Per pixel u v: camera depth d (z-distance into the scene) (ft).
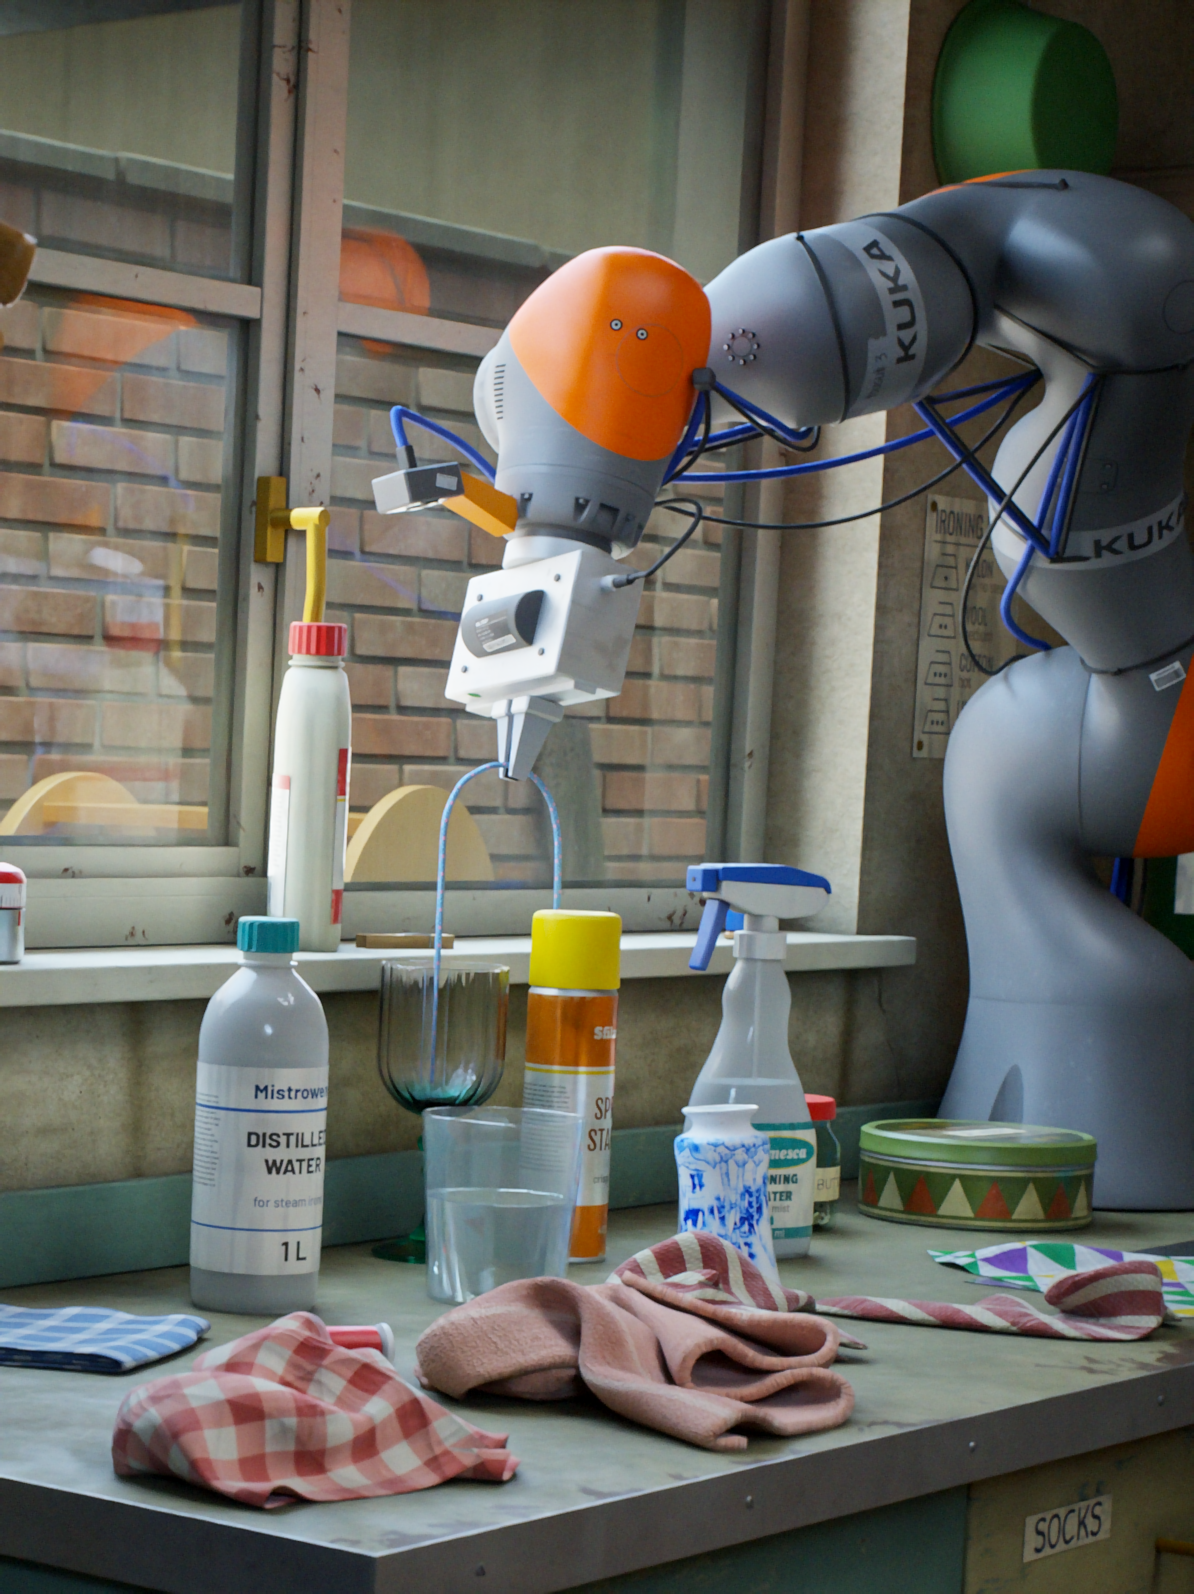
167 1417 5.252
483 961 8.132
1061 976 9.065
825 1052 9.467
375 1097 8.045
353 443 16.270
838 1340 6.114
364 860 13.038
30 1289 7.098
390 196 26.425
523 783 17.462
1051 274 8.250
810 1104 8.338
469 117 25.948
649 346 7.755
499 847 17.369
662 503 7.945
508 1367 5.960
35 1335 6.440
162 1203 7.412
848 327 7.976
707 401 7.853
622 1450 5.656
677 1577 5.575
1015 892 9.138
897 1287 7.537
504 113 25.753
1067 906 9.110
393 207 26.412
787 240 8.087
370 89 26.498
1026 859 9.135
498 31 25.755
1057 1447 6.303
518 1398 6.081
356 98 26.583
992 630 9.915
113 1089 7.388
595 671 7.669
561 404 7.766
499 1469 5.343
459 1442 5.378
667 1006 8.889
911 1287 7.544
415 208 26.286
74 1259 7.227
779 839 9.719
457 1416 5.897
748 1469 5.543
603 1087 7.713
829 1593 5.926
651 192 25.055
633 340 7.744
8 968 6.989
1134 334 8.194
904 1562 6.104
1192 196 9.872
